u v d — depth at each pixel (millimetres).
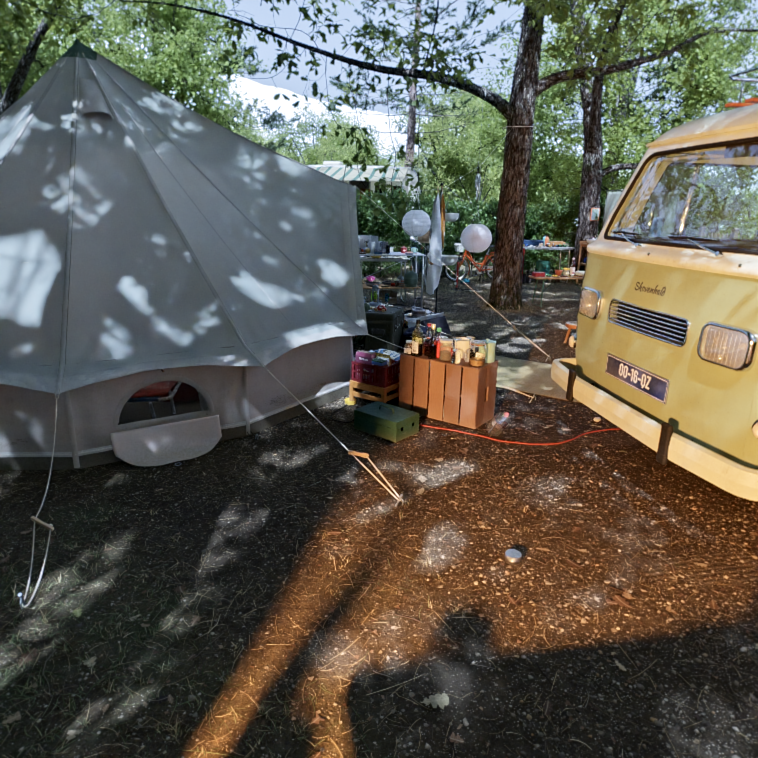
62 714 1668
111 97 4169
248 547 2497
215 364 3326
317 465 3305
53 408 3079
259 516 2739
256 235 4309
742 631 2061
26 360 3015
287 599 2172
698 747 1607
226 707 1703
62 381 2927
